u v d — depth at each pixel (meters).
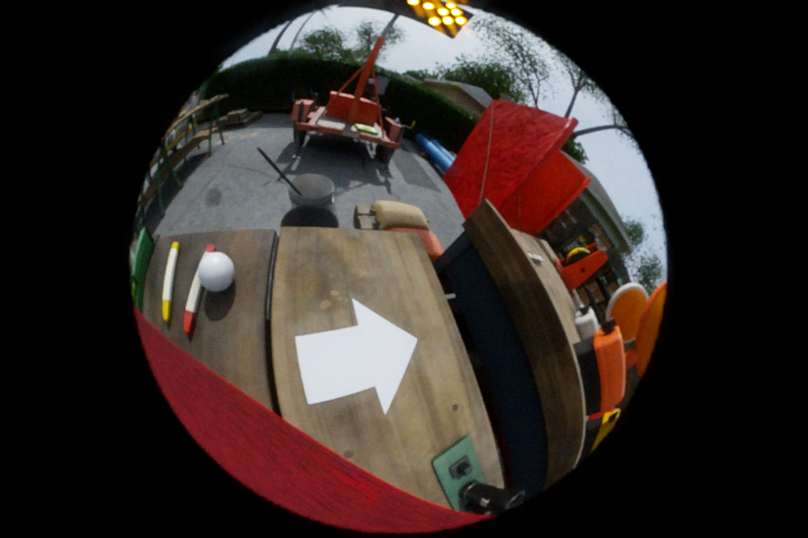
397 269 0.242
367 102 1.662
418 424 0.134
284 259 0.178
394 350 0.173
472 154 0.539
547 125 0.233
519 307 0.230
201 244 0.130
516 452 0.168
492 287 0.294
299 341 0.139
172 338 0.062
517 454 0.163
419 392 0.156
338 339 0.157
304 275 0.179
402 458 0.105
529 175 0.294
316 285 0.180
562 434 0.100
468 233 0.327
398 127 1.944
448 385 0.172
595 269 0.344
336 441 0.098
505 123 0.372
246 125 1.650
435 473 0.098
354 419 0.118
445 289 0.808
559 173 0.432
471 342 0.704
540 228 0.564
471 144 0.547
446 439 0.129
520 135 0.324
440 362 0.186
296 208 0.762
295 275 0.175
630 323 0.154
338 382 0.133
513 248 0.240
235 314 0.122
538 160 0.266
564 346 0.156
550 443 0.110
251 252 0.163
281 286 0.161
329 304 0.174
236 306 0.126
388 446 0.110
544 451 0.115
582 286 2.375
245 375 0.098
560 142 0.205
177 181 0.583
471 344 0.712
